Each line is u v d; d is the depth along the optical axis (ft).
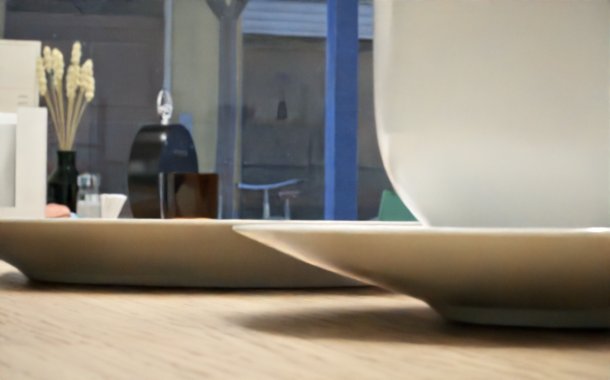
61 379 0.644
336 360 0.751
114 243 1.458
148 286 1.534
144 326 0.976
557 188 0.945
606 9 0.926
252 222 1.392
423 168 0.997
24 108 4.986
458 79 0.962
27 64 8.375
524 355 0.786
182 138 7.225
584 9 0.927
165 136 7.037
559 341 0.881
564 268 0.876
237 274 1.509
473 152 0.960
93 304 1.220
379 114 1.044
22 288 1.480
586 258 0.859
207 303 1.258
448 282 0.938
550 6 0.932
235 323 1.016
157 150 6.991
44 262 1.555
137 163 6.995
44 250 1.517
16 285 1.545
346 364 0.731
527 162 0.944
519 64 0.939
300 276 1.530
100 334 0.902
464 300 0.979
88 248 1.482
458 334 0.933
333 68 10.513
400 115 1.007
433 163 0.987
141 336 0.891
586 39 0.927
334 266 0.989
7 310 1.122
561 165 0.937
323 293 1.457
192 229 1.404
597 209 0.948
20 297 1.311
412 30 0.993
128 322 1.012
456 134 0.965
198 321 1.032
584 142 0.930
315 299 1.343
